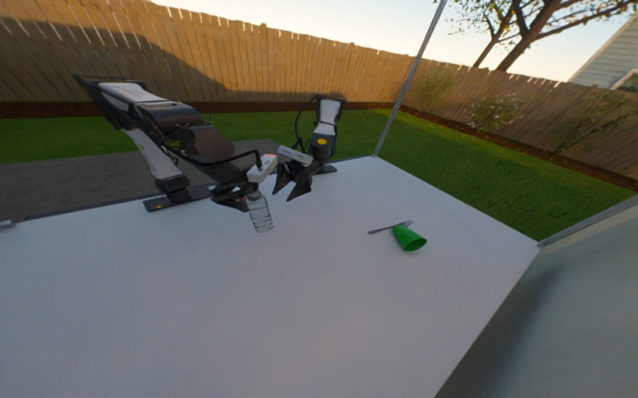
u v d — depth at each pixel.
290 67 5.018
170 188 0.643
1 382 0.340
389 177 1.124
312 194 0.893
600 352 0.386
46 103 3.249
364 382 0.409
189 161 0.357
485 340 0.685
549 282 0.747
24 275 0.474
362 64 6.064
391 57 6.451
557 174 4.050
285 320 0.478
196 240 0.618
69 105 3.316
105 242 0.569
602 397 0.320
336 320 0.494
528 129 5.558
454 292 0.604
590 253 0.738
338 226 0.756
